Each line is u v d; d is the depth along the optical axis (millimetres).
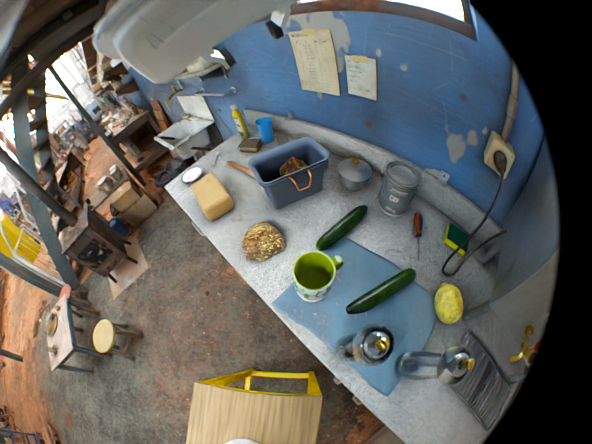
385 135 422
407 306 309
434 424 110
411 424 150
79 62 5860
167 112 1965
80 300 1761
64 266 1888
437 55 130
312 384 535
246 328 1226
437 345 223
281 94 647
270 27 132
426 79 201
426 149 325
